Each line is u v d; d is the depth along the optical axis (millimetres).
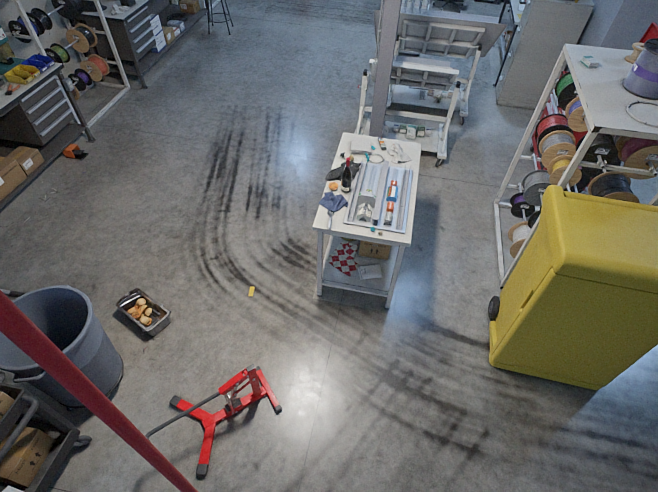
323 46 6865
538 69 5404
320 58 6586
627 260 2313
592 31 4865
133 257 3860
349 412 3007
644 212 2585
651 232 2469
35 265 3762
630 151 2759
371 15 7772
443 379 3195
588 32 4971
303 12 7749
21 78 3995
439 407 3055
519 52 5298
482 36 4812
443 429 2955
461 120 5449
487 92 6072
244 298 3609
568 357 2954
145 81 5923
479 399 3105
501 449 2884
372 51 6810
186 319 3455
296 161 4874
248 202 4393
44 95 4226
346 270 3593
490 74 6432
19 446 2410
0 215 4143
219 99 5692
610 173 3078
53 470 2524
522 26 5177
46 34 5044
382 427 2948
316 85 6035
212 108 5540
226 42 6825
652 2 4227
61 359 319
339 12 7811
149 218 4190
